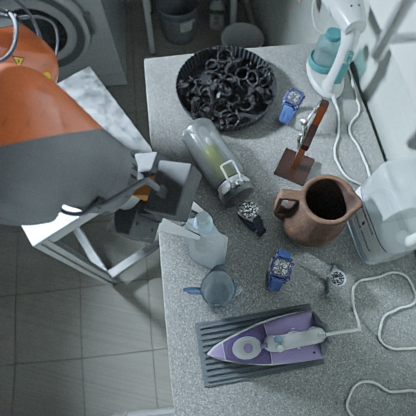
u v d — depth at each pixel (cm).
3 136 31.0
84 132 36.6
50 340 158.1
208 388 70.1
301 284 77.6
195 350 72.7
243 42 203.8
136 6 234.6
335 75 88.5
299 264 79.2
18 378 151.8
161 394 150.3
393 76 81.4
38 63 63.7
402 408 68.3
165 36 219.6
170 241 81.1
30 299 164.7
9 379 151.6
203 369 71.0
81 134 36.2
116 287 167.0
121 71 196.9
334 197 73.3
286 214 74.4
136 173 43.3
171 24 203.7
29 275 168.9
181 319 74.9
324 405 68.7
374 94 91.5
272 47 102.2
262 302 76.2
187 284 77.6
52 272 169.5
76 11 151.9
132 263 157.2
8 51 58.7
